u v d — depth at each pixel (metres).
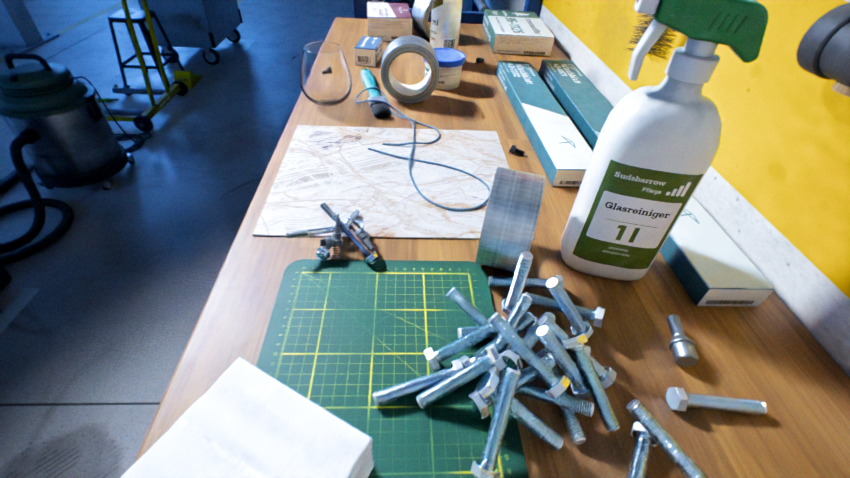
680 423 0.343
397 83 0.795
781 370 0.386
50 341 1.370
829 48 0.340
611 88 0.836
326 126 0.695
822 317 0.416
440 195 0.563
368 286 0.433
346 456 0.260
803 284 0.435
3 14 3.128
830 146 0.410
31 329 1.400
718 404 0.345
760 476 0.315
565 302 0.371
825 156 0.415
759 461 0.323
